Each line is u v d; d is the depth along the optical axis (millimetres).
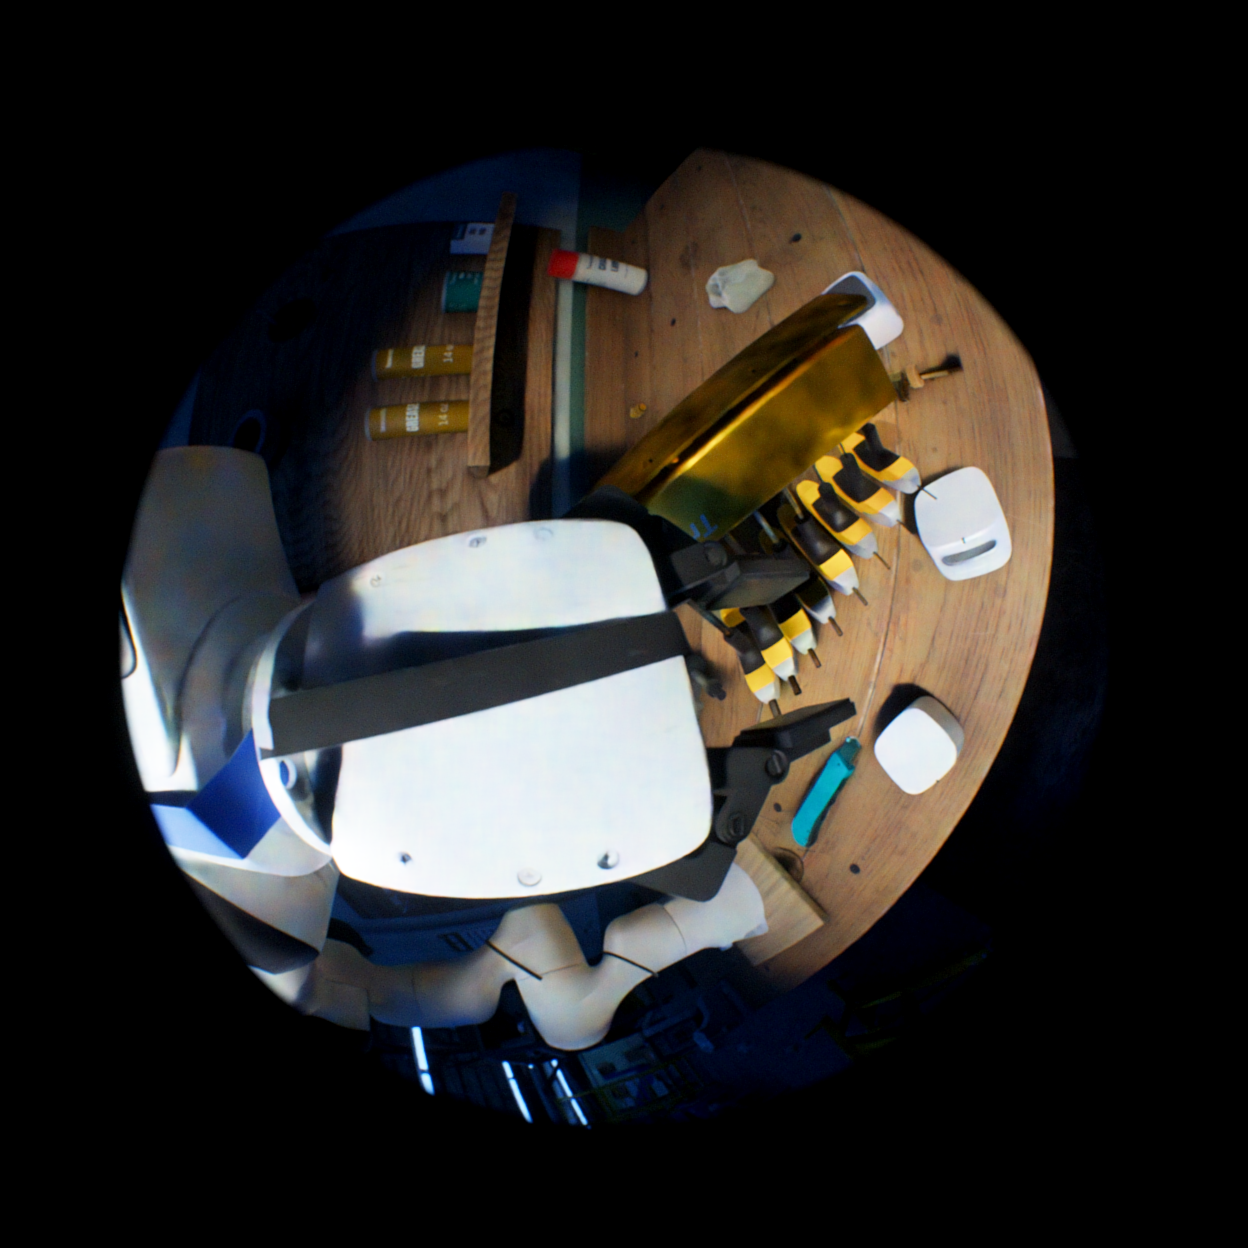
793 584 122
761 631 314
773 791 385
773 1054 1070
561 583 79
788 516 286
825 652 305
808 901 302
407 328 383
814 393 147
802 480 294
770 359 124
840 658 288
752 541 380
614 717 72
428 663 58
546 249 413
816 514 254
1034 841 311
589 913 1096
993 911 346
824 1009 867
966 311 74
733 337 313
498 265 325
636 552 91
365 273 277
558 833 61
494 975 263
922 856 183
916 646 210
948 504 138
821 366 134
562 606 77
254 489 51
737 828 82
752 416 162
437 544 77
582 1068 4366
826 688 306
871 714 256
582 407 603
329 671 56
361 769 53
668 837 68
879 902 214
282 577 71
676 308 386
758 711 406
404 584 69
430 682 57
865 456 196
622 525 93
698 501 203
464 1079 1938
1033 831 327
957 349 102
